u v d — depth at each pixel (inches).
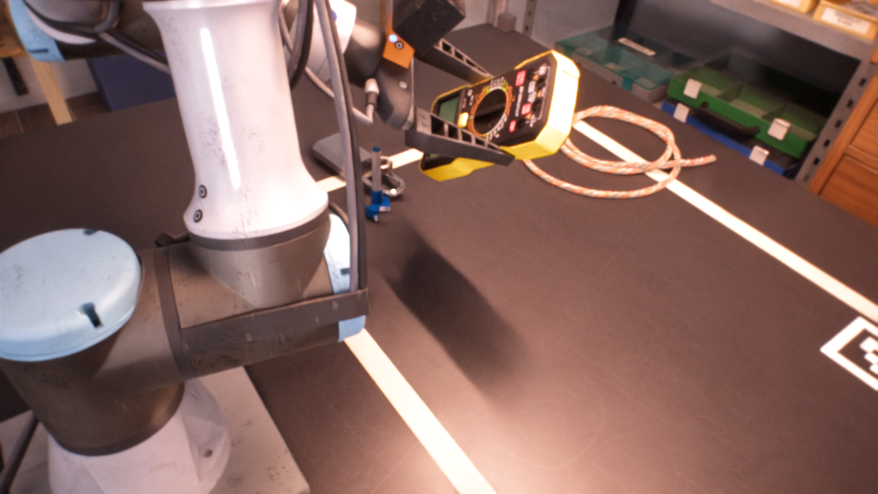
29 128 85.29
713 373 22.84
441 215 29.16
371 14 114.45
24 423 19.34
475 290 25.50
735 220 30.01
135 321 13.53
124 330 13.45
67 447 15.24
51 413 13.99
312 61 17.53
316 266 14.78
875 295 26.48
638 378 22.50
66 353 12.66
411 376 22.06
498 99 20.25
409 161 32.47
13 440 18.89
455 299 25.05
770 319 25.09
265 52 12.84
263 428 19.63
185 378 14.82
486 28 46.71
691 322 24.74
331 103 36.78
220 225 13.57
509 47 44.26
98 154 31.55
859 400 22.25
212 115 12.84
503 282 25.94
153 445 15.94
